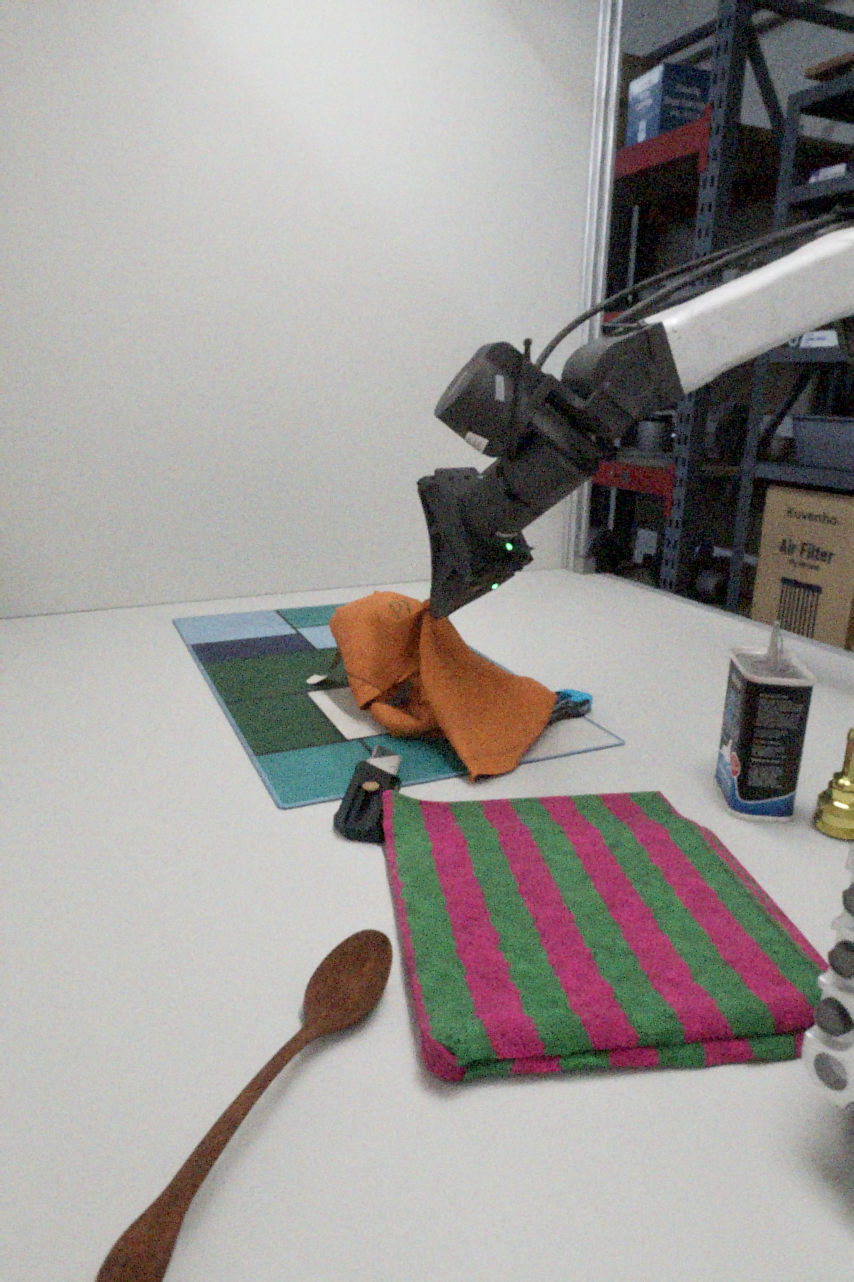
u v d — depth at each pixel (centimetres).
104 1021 39.7
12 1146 33.1
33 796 60.9
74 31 92.9
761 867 53.4
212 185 103.0
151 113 98.2
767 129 188.1
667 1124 34.6
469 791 62.8
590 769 66.8
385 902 49.2
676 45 240.5
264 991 41.8
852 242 60.1
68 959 43.9
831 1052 32.7
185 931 46.2
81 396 102.9
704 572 234.9
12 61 91.2
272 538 118.2
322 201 109.1
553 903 46.7
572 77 119.3
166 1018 39.9
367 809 59.0
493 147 117.0
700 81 203.5
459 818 57.2
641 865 50.6
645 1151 33.4
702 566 235.7
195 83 99.3
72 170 96.3
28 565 105.4
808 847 55.9
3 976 42.5
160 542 111.7
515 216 121.1
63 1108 34.9
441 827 55.3
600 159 121.3
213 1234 29.8
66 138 95.2
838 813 56.3
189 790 62.2
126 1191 31.4
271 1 100.4
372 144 109.9
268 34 101.2
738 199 231.7
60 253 97.9
